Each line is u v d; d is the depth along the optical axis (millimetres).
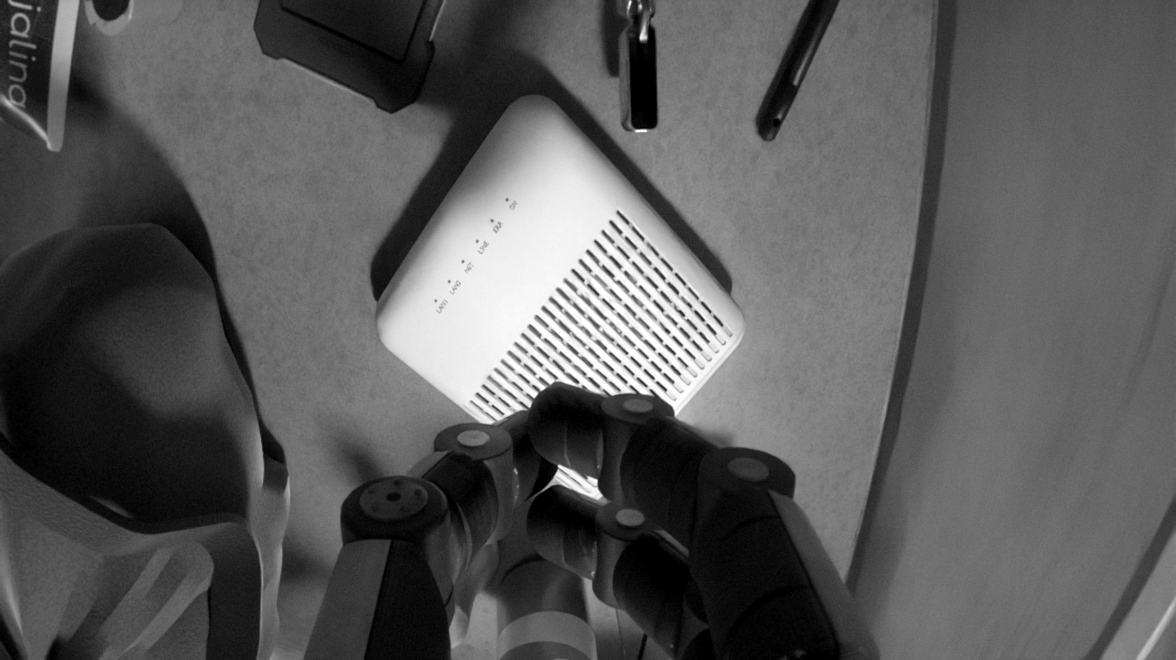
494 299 263
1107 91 194
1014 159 266
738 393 341
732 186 288
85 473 163
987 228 297
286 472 307
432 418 319
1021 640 276
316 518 337
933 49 270
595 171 248
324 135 249
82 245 188
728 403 343
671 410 159
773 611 84
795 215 299
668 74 261
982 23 271
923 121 286
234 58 226
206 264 263
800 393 349
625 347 282
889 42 266
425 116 253
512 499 172
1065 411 244
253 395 297
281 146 247
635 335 280
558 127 239
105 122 223
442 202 254
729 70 264
